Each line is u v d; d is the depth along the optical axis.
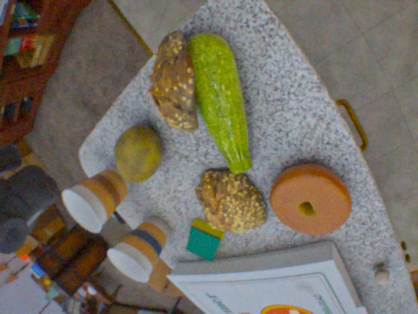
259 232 0.360
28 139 2.463
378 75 0.895
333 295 0.307
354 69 0.930
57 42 1.379
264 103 0.264
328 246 0.300
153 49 1.275
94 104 1.675
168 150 0.353
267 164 0.299
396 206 1.118
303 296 0.333
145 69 0.303
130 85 0.326
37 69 1.510
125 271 0.397
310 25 0.922
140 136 0.299
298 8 0.907
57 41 1.370
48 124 2.094
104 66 1.473
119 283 3.469
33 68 1.485
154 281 1.434
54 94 1.836
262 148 0.291
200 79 0.222
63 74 1.675
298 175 0.249
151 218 0.443
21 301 3.648
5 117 1.813
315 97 0.237
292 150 0.276
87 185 0.344
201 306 0.489
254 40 0.235
